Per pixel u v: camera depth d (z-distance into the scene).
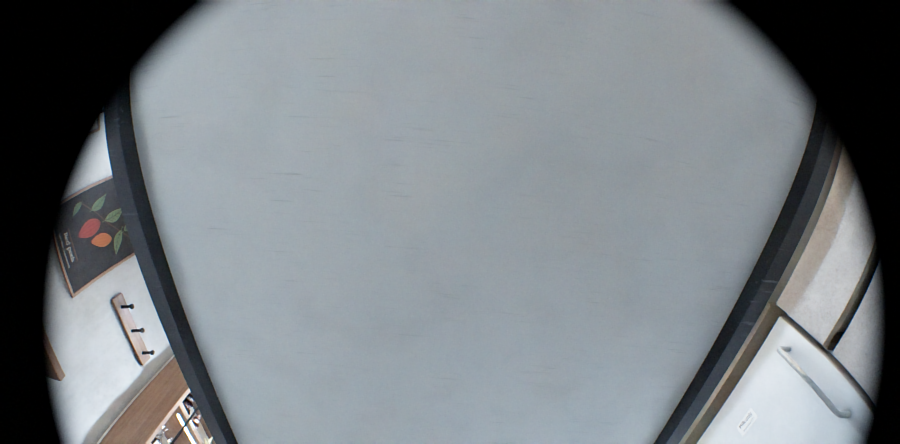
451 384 0.874
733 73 0.496
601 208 0.631
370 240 0.670
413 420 0.948
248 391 0.899
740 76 0.498
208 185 0.609
